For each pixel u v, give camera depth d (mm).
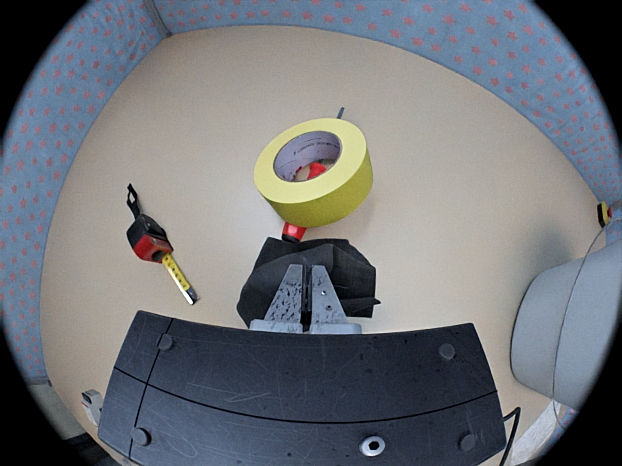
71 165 369
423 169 326
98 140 375
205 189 329
